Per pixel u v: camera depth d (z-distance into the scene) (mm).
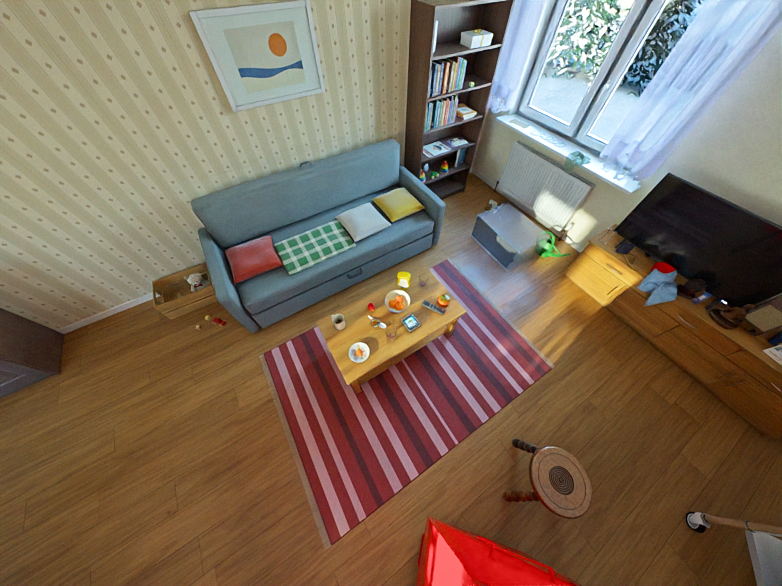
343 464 1798
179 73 1603
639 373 2177
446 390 2080
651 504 1697
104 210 1874
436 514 1659
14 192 1584
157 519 1632
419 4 1918
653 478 1775
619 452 1858
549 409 2014
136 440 1872
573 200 2666
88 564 1518
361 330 1879
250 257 2152
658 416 1993
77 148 1595
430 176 3050
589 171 2382
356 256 2320
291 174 2199
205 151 1948
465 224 3179
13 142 1452
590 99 2350
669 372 2184
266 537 1591
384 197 2606
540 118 2781
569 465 1438
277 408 2000
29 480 1736
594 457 1840
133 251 2163
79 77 1417
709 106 1607
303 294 2283
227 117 1876
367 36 1982
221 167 2077
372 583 1487
